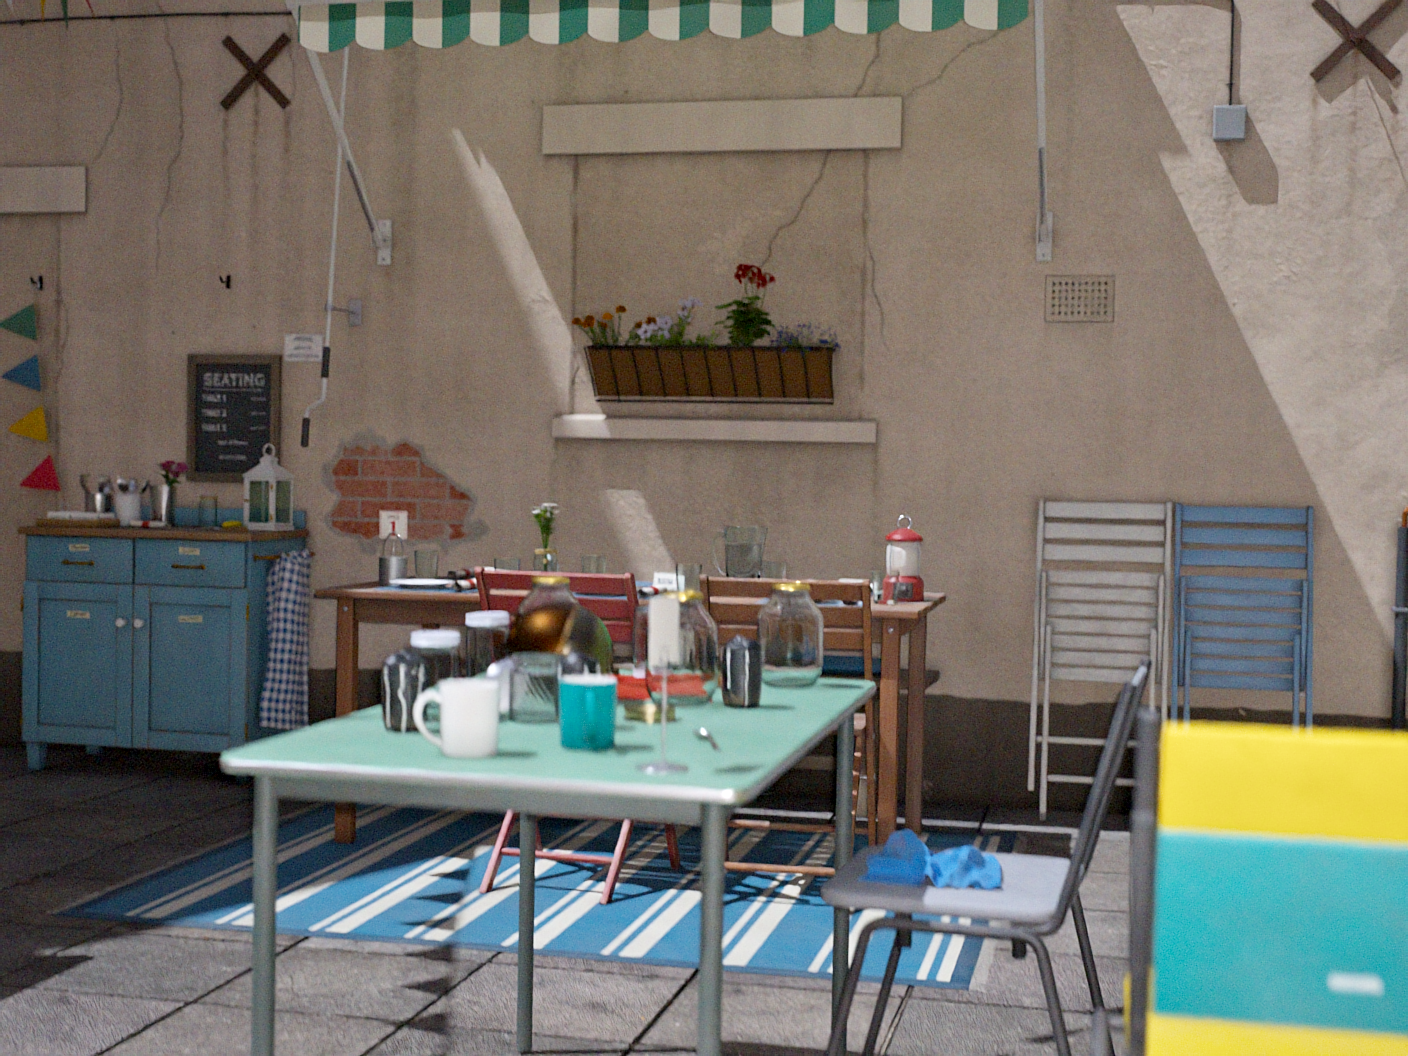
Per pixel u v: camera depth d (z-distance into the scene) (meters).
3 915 4.499
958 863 3.010
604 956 4.217
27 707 6.546
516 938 4.361
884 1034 3.688
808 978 4.084
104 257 6.936
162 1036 3.584
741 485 6.413
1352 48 5.909
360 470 6.730
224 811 5.878
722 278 6.407
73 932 4.352
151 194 6.886
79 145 6.946
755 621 4.737
